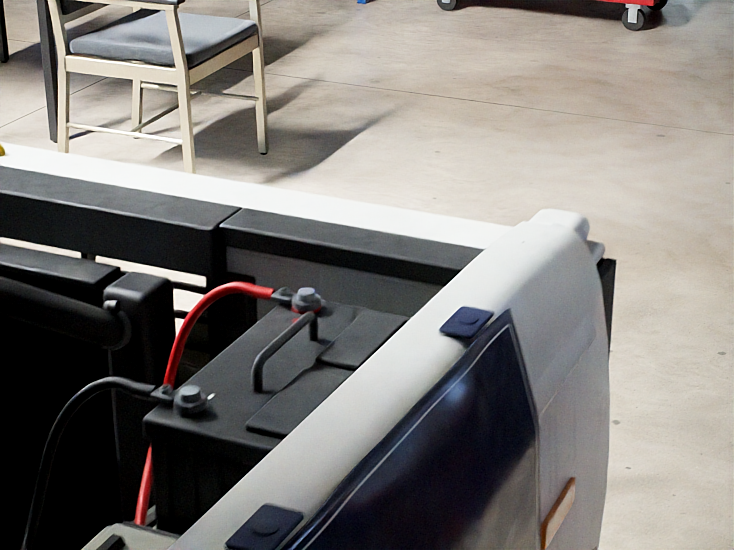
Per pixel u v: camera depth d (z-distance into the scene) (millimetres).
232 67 6086
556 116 5480
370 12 6913
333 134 5300
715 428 3385
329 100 5670
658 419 3424
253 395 1414
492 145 5185
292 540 1025
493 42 6424
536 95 5719
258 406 1394
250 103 5639
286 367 1466
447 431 1255
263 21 6768
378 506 1135
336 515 1082
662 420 3419
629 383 3584
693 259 4267
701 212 4600
